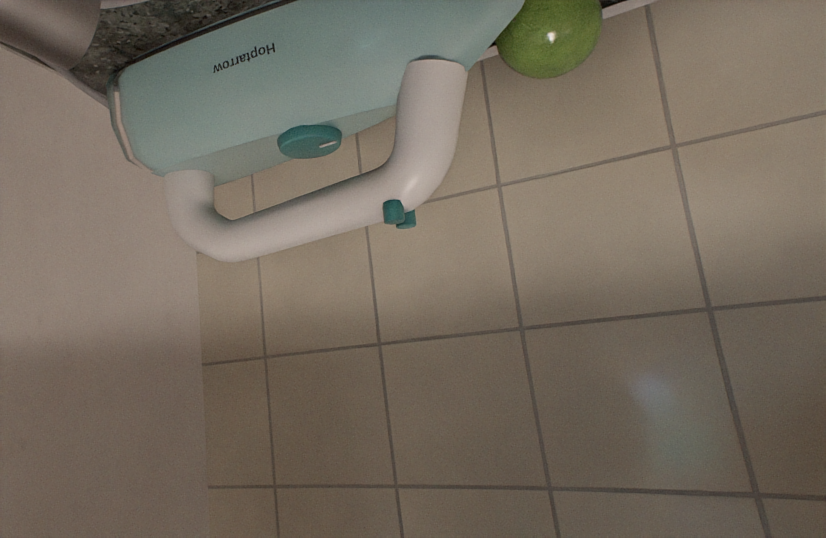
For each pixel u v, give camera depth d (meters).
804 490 0.375
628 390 0.419
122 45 0.455
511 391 0.452
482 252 0.475
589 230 0.442
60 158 0.734
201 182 0.478
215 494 0.561
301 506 0.520
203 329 0.591
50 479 0.673
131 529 0.613
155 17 0.426
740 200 0.405
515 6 0.367
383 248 0.514
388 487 0.487
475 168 0.486
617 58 0.449
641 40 0.443
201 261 0.603
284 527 0.525
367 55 0.388
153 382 0.624
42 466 0.682
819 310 0.381
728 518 0.388
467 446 0.462
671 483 0.403
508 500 0.445
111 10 0.416
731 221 0.405
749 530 0.384
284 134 0.423
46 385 0.696
